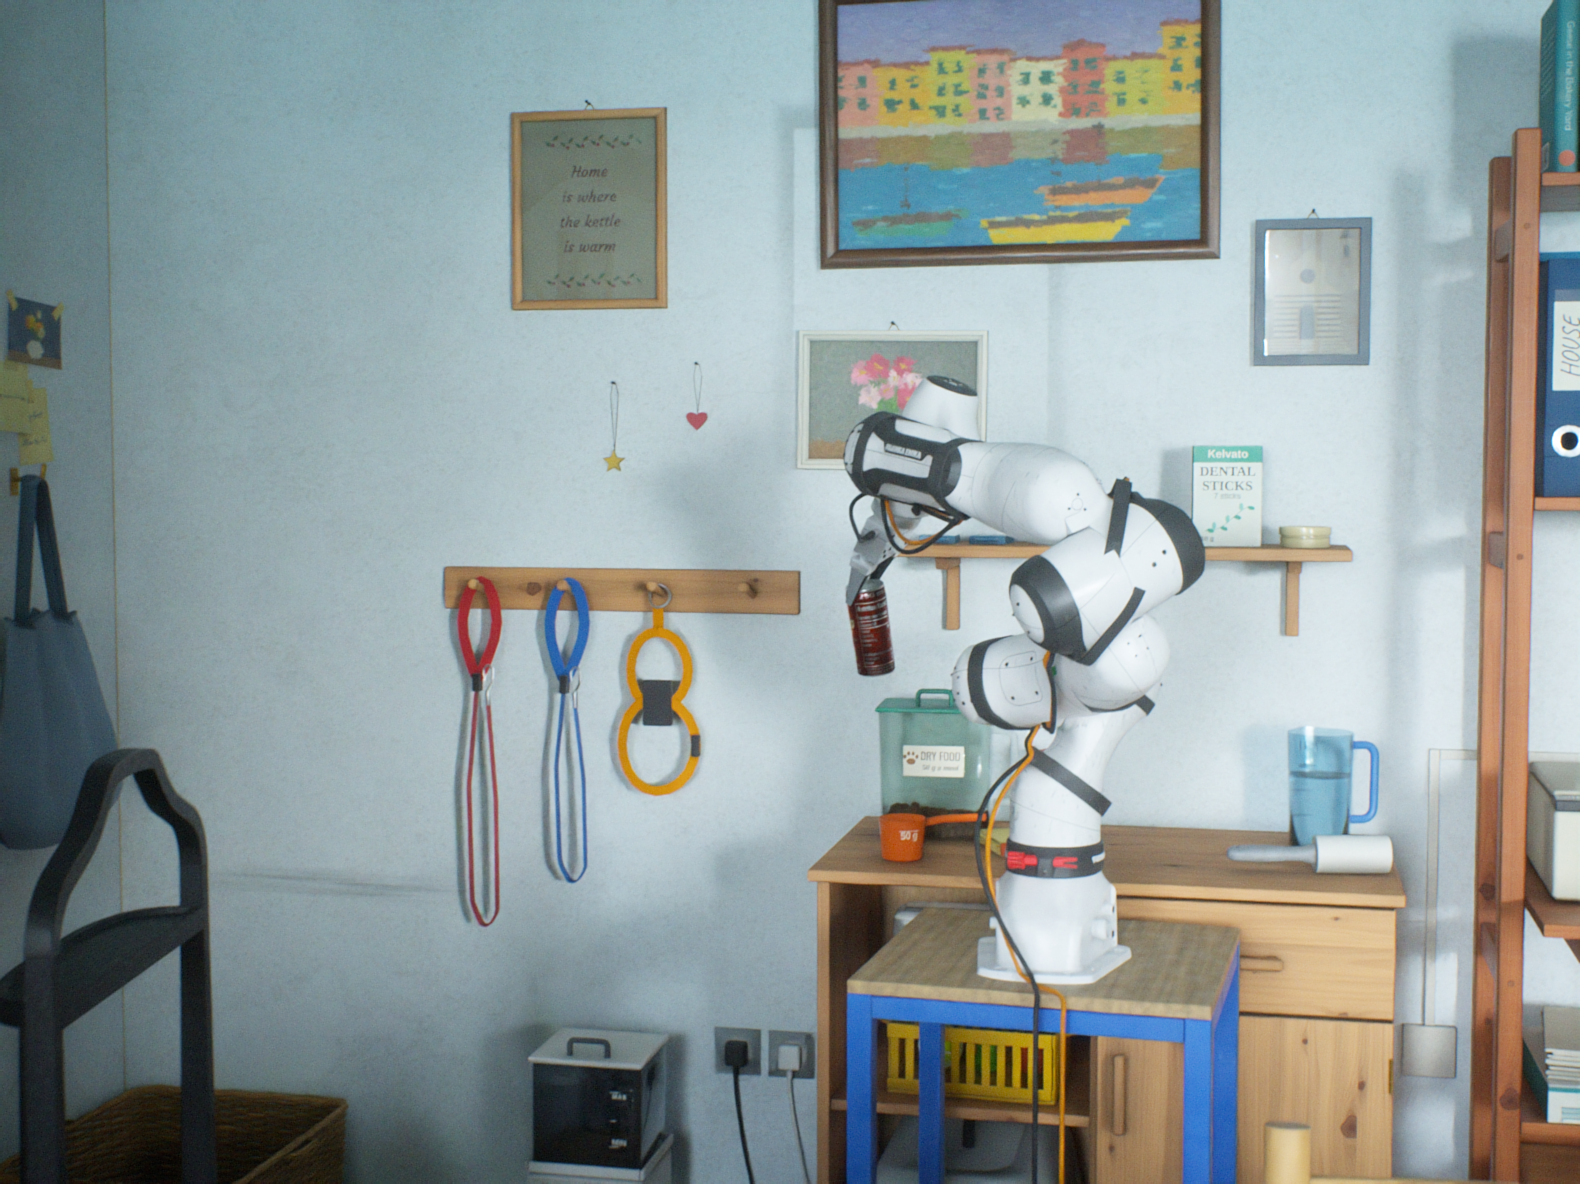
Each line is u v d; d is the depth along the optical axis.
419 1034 3.551
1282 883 2.824
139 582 3.611
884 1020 3.025
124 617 3.621
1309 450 3.186
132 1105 3.582
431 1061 3.549
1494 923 3.106
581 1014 3.487
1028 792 2.521
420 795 3.525
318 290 3.510
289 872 3.584
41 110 3.380
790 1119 3.421
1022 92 3.234
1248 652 3.223
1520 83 3.092
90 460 3.537
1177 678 3.248
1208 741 3.244
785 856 3.397
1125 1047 2.832
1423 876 3.188
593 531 3.433
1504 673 2.827
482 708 3.492
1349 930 2.761
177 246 3.559
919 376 3.299
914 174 3.277
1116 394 3.242
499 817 3.497
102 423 3.572
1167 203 3.198
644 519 3.414
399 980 3.552
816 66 3.311
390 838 3.541
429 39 3.443
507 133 3.424
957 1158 2.976
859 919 3.158
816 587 3.360
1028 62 3.229
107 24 3.562
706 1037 3.443
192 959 2.225
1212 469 3.106
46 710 3.282
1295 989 2.780
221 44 3.521
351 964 3.569
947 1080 3.021
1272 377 3.191
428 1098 3.554
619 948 3.466
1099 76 3.208
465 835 3.512
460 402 3.469
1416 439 3.152
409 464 3.494
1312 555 3.028
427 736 3.516
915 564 3.324
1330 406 3.176
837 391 3.327
